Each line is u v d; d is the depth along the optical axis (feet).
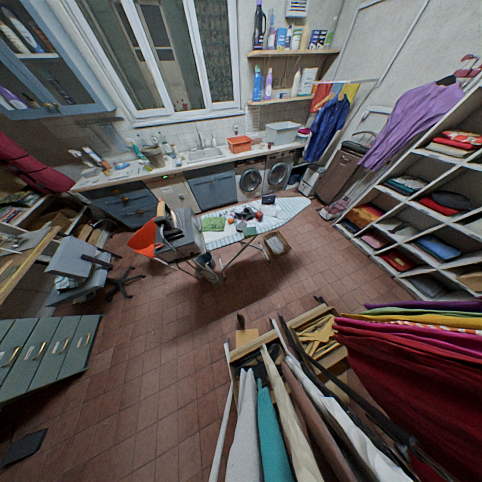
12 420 2.973
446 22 2.874
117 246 6.123
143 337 3.854
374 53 3.992
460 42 2.805
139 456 2.616
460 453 0.781
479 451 0.701
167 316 4.180
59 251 2.797
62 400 3.133
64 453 2.674
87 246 3.405
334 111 4.428
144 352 3.642
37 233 3.482
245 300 4.385
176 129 5.285
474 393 0.703
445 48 2.973
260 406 0.919
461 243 3.550
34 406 3.094
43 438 2.778
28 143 4.223
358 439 0.514
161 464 2.549
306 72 4.985
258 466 0.628
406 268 4.342
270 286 4.641
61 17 2.973
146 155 4.353
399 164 3.582
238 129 6.108
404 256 4.683
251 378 1.386
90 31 3.298
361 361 1.395
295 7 4.000
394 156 4.136
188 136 5.619
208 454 2.597
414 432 1.040
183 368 3.398
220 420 2.851
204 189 6.143
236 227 2.680
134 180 4.600
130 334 3.915
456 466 0.846
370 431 0.673
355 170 5.089
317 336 3.154
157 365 3.455
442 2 2.847
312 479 0.489
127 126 4.715
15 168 3.599
